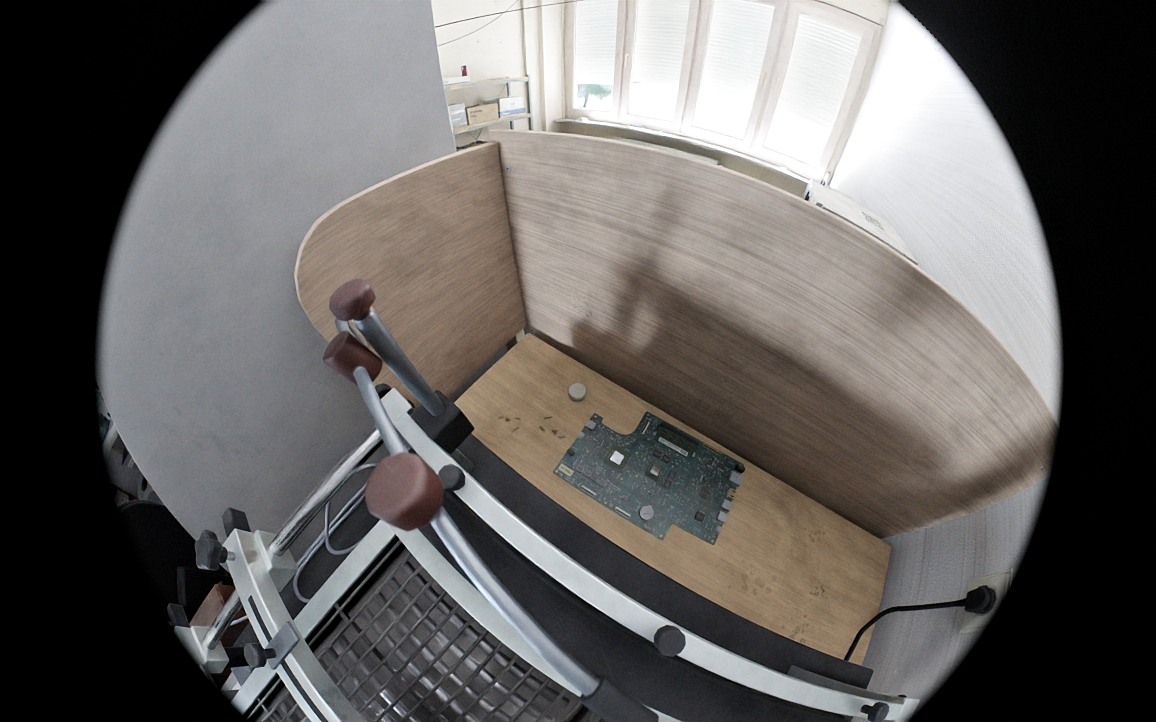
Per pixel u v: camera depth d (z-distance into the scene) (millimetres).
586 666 103
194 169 79
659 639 82
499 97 1997
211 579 261
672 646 79
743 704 80
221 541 190
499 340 525
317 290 210
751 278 240
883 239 507
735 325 287
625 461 402
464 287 386
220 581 282
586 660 105
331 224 192
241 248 157
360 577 135
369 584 147
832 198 659
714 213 220
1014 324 152
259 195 149
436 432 148
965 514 163
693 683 93
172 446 126
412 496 51
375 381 324
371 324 92
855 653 191
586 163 257
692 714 81
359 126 195
